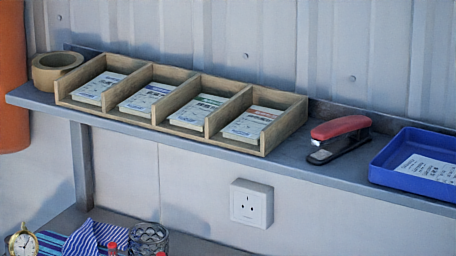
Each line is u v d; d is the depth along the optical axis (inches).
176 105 82.90
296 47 82.15
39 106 85.65
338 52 80.93
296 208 87.60
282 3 81.74
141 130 81.25
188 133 79.79
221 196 91.03
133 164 94.61
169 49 88.69
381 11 77.85
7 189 104.13
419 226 82.39
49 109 85.21
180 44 87.94
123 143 94.27
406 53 78.12
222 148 78.33
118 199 97.12
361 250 85.96
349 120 77.18
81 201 96.77
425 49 76.68
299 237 88.56
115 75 87.77
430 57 77.12
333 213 85.97
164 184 93.69
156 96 84.10
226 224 91.91
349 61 80.75
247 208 88.29
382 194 72.75
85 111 83.91
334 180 74.28
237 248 92.32
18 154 101.47
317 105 81.95
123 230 93.82
